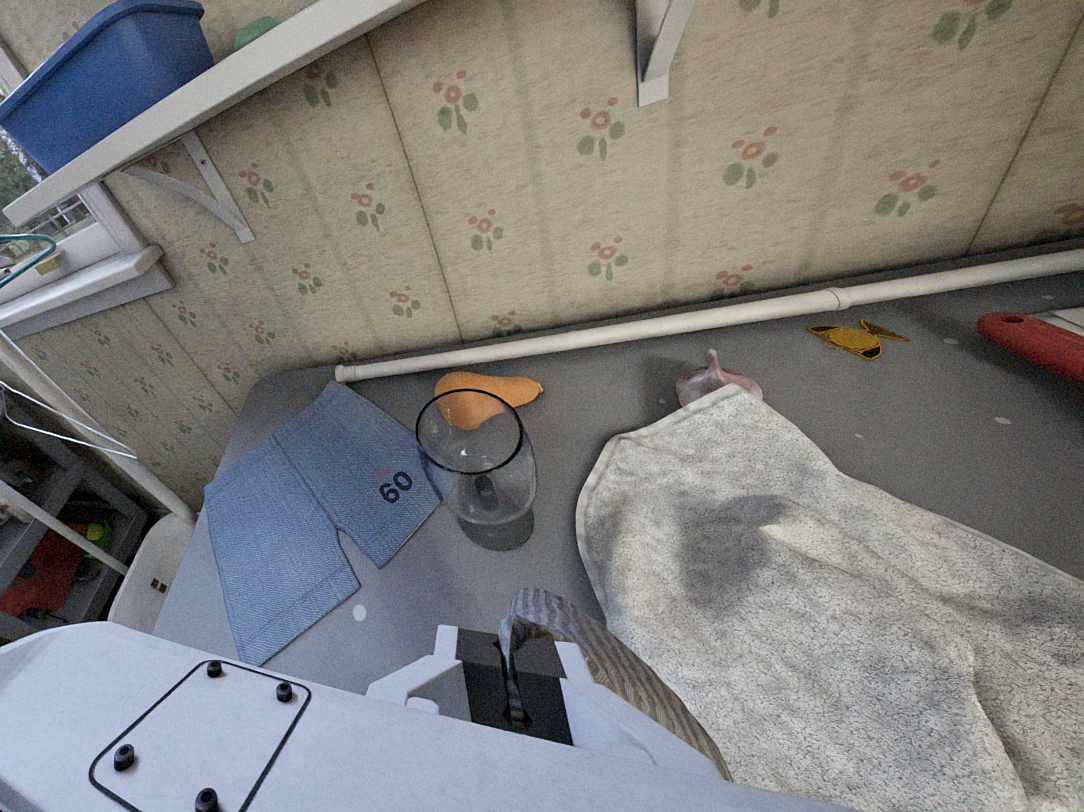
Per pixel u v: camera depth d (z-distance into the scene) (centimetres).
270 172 48.7
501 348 47.0
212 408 86.6
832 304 32.9
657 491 29.5
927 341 28.6
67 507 154.3
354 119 42.2
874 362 29.4
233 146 47.9
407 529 36.9
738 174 35.2
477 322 54.2
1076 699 14.5
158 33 28.6
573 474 34.1
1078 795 13.2
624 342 42.2
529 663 7.4
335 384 56.8
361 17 20.0
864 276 34.9
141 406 95.1
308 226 52.0
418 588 32.6
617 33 31.7
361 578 35.4
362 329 60.6
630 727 5.5
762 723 17.3
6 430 135.2
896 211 33.2
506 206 43.5
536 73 35.2
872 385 28.3
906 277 33.0
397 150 43.0
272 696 5.9
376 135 42.6
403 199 46.3
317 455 49.6
